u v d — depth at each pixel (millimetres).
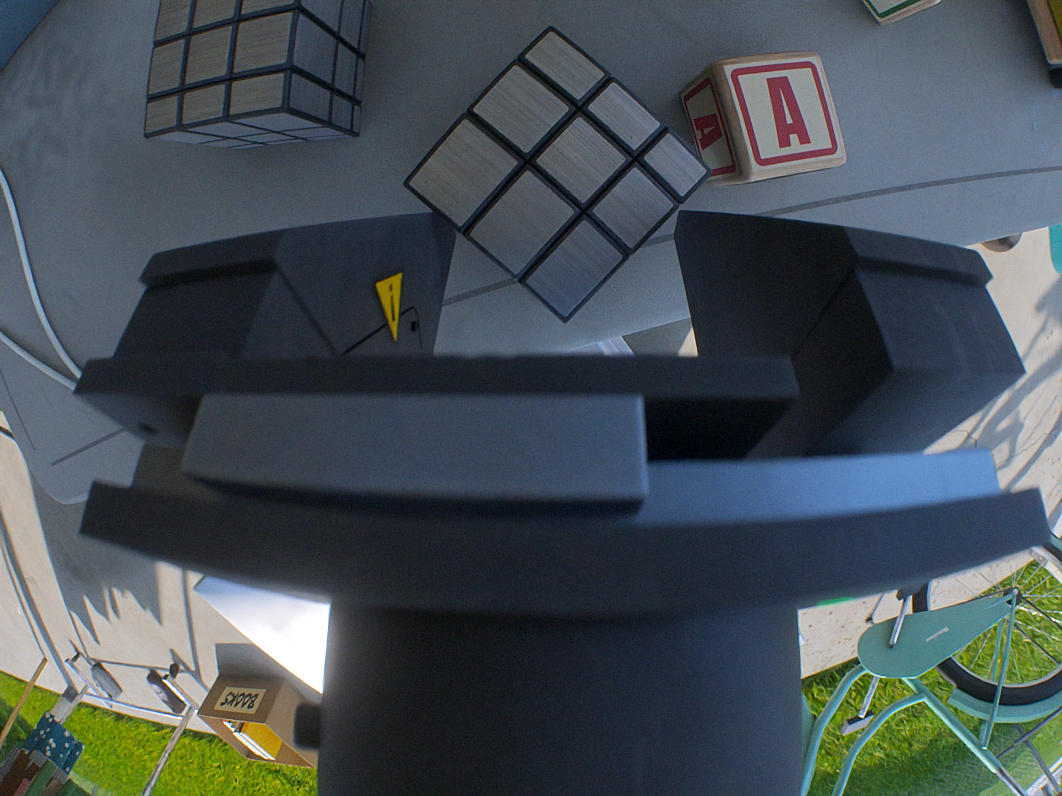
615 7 139
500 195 113
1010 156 145
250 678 1415
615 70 148
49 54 124
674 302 180
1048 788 407
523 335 185
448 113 155
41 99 133
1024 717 584
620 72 148
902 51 134
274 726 1233
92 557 1254
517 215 115
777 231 67
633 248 117
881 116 147
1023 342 916
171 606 1305
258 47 95
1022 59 123
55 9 113
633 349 951
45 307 178
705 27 140
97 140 148
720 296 97
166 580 1253
